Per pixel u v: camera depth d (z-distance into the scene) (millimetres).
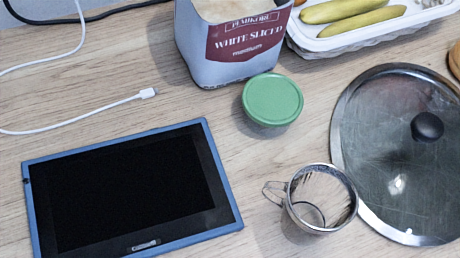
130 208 556
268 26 582
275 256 554
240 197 587
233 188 593
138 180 575
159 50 693
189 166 590
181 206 563
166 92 657
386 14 734
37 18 736
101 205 555
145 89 649
